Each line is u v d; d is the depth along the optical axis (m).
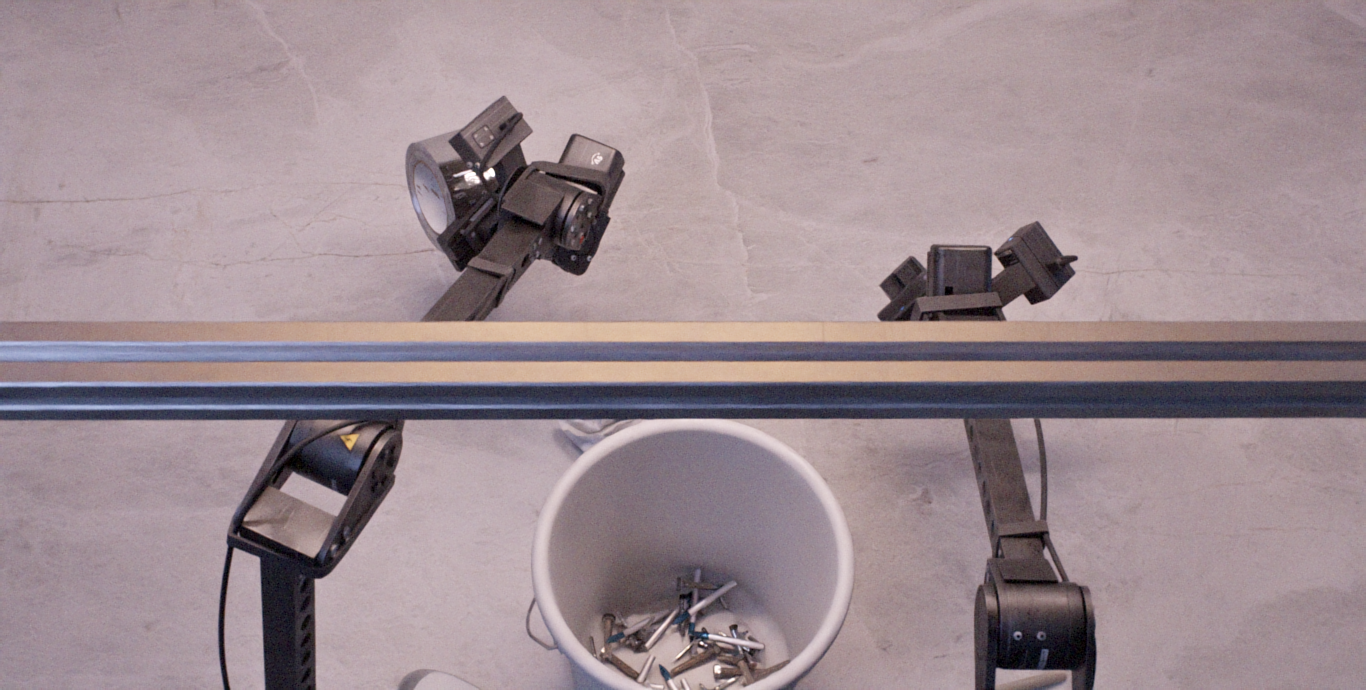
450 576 2.290
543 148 2.580
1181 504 2.362
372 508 1.769
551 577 2.010
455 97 2.615
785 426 2.396
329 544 1.712
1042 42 2.688
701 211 2.541
